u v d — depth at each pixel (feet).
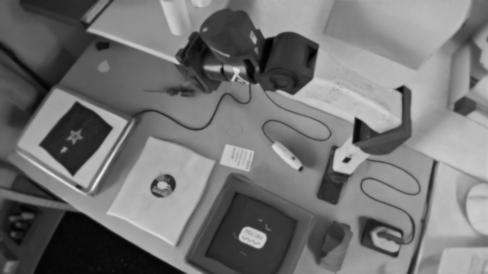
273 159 2.813
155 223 2.545
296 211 2.605
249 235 2.504
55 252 5.085
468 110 1.327
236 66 1.269
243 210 2.597
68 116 2.858
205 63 1.394
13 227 4.615
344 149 1.998
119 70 3.237
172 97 3.089
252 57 1.140
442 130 2.351
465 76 1.357
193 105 3.051
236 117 2.996
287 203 2.587
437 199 2.648
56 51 4.946
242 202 2.622
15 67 4.193
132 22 1.998
